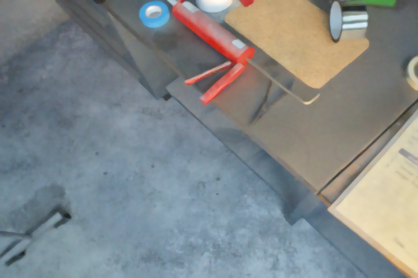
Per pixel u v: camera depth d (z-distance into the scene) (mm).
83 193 1670
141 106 1831
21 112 1900
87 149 1763
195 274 1468
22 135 1840
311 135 715
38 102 1914
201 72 808
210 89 757
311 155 698
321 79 760
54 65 2006
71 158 1753
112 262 1526
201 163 1665
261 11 855
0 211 1680
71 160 1748
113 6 922
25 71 2014
